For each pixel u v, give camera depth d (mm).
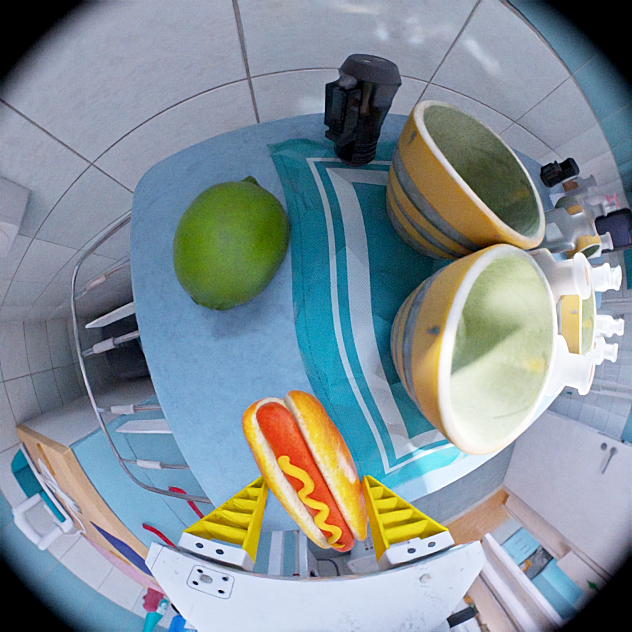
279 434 104
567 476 358
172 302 147
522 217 81
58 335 459
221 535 77
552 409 874
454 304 63
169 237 146
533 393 73
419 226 101
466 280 63
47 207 90
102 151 104
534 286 73
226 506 97
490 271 91
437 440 159
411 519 89
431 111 68
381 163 149
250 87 131
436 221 86
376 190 150
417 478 161
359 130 103
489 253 63
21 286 134
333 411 153
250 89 134
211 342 150
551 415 765
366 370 154
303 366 153
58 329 463
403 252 154
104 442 226
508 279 88
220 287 99
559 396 814
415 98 163
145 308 146
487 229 66
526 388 80
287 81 133
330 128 102
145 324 147
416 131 62
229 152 145
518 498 835
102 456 202
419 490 162
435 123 81
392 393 155
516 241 61
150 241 145
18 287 124
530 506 592
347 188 149
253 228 93
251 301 150
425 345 74
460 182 59
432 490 163
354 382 154
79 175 105
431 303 78
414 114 60
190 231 87
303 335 151
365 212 151
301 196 148
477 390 112
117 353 822
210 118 159
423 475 161
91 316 697
